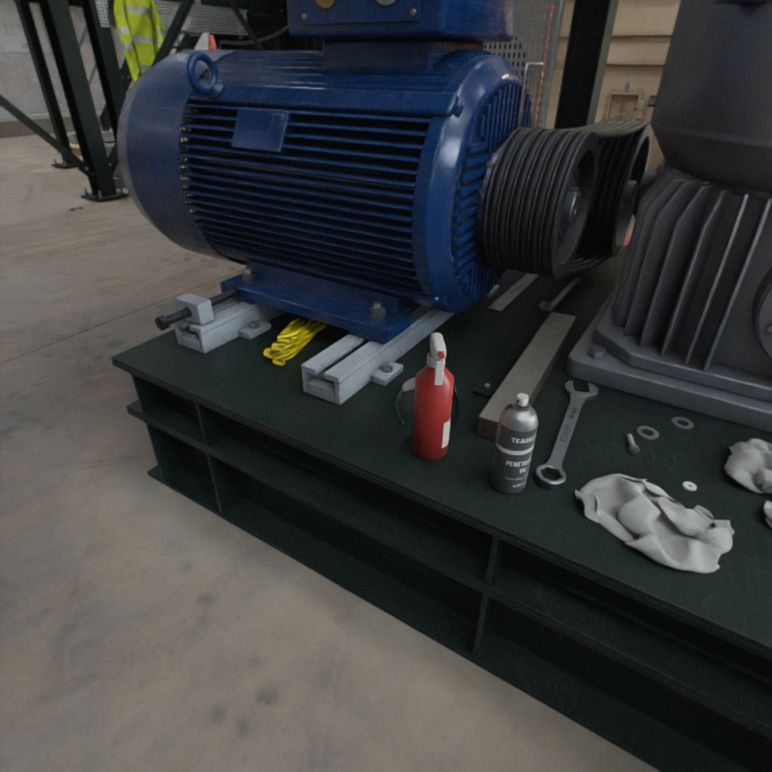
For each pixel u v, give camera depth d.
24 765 0.938
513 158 1.112
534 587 0.962
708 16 1.023
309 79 1.220
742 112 0.973
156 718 1.007
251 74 1.301
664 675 0.829
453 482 0.975
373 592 1.234
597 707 1.017
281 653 1.119
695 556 0.813
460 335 1.502
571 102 2.448
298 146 1.195
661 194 1.182
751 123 0.962
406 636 1.155
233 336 1.468
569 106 2.460
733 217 1.073
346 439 1.083
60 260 3.304
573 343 1.464
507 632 1.115
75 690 1.050
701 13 1.045
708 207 1.107
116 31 9.613
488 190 1.129
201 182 1.405
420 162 1.052
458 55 1.108
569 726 1.000
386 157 1.078
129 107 1.470
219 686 1.059
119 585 1.261
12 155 6.913
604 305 1.571
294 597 1.237
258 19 7.059
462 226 1.130
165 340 1.461
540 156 1.085
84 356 2.235
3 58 8.308
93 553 1.343
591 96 2.333
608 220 1.757
